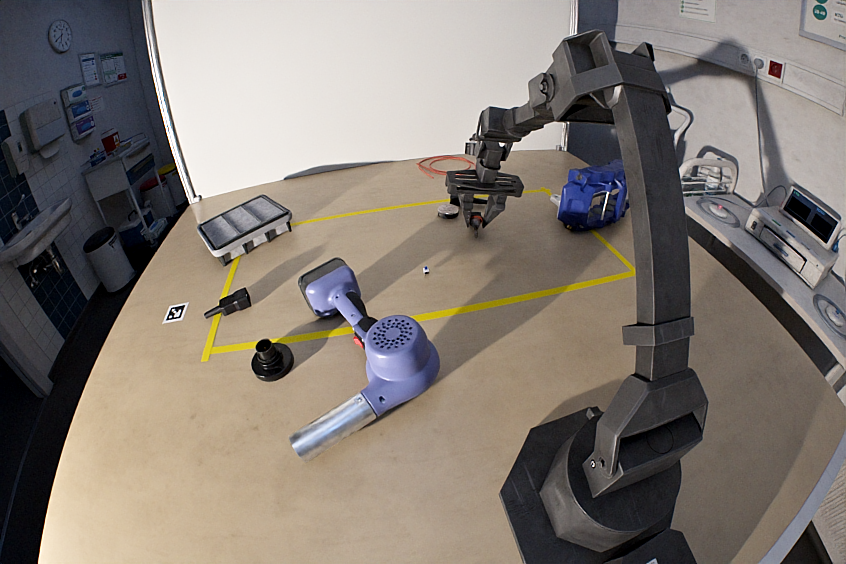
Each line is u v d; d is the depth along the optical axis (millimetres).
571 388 395
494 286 560
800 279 498
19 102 839
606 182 612
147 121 2544
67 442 296
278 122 897
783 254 545
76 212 1571
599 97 202
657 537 192
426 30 821
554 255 622
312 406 396
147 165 1984
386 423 377
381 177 956
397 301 543
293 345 476
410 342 351
